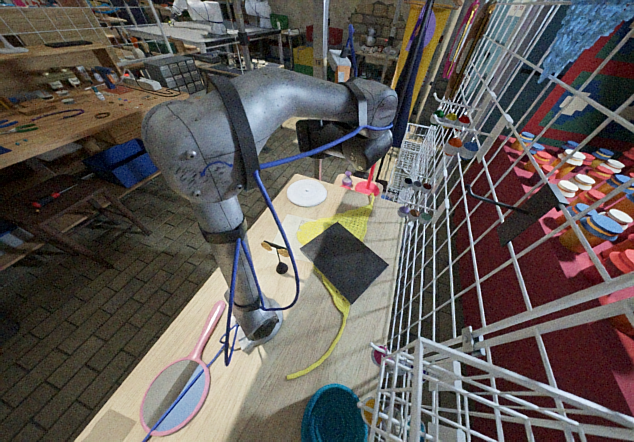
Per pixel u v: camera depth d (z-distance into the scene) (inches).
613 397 18.09
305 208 29.70
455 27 78.51
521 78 64.04
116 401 14.95
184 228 60.16
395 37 147.22
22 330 40.66
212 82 5.61
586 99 8.61
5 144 33.71
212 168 5.96
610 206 36.21
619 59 41.15
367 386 16.74
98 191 43.79
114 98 48.76
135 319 43.57
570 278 25.32
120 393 15.24
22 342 39.41
